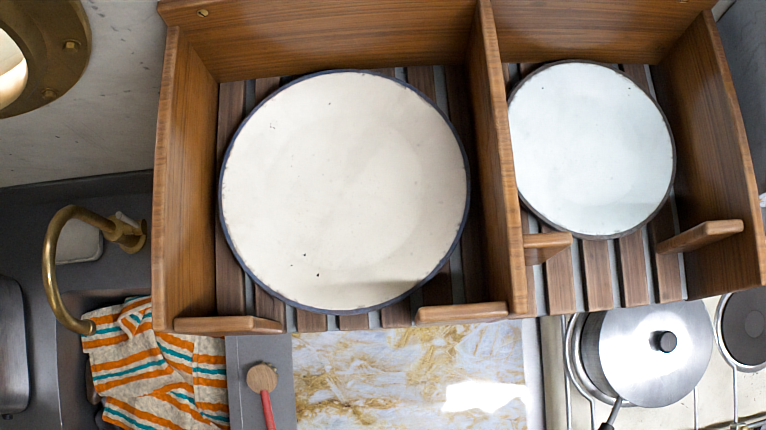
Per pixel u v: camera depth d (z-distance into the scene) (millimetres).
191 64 512
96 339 1032
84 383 1023
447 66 601
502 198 443
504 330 950
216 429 1003
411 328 951
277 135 576
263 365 901
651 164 566
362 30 519
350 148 577
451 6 486
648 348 746
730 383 849
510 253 431
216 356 1019
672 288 554
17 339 901
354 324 549
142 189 978
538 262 536
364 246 556
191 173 510
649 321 755
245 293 566
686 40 522
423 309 438
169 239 447
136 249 973
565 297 553
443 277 558
